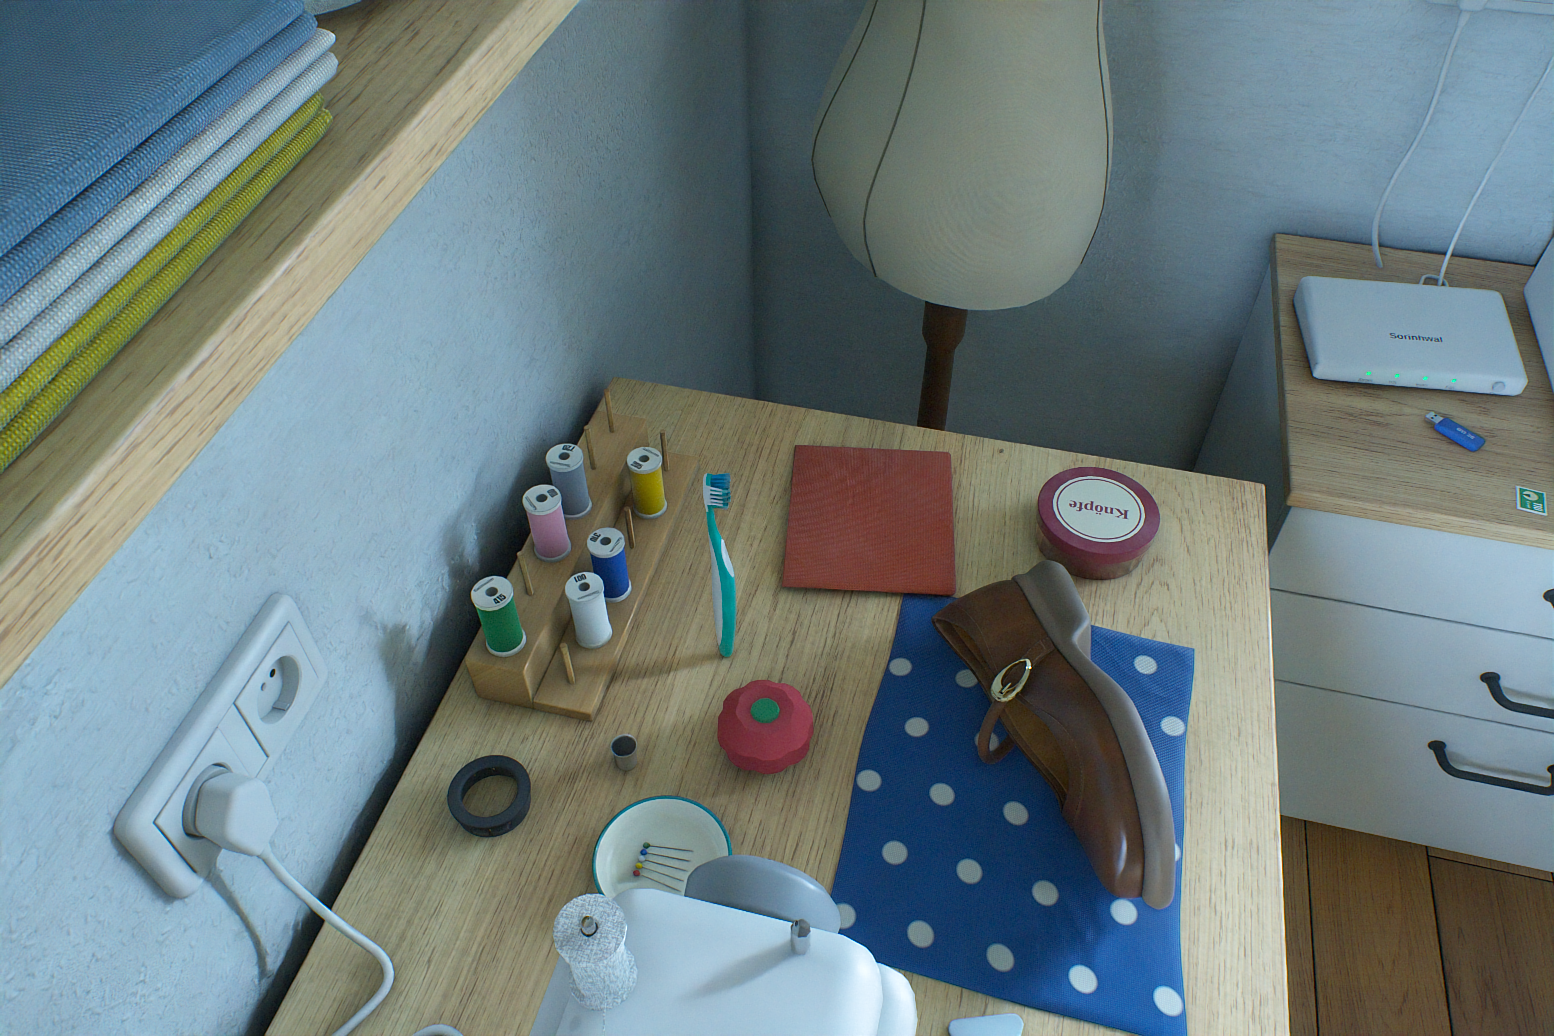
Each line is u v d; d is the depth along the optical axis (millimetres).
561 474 870
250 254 317
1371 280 1339
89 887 546
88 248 269
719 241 1452
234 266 313
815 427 1044
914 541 939
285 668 670
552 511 838
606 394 940
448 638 883
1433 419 1169
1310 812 1495
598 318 1078
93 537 264
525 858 764
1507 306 1304
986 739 771
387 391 730
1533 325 1265
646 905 463
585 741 824
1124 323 1571
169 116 285
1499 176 1309
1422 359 1197
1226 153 1367
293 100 332
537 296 932
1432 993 1440
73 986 547
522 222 879
